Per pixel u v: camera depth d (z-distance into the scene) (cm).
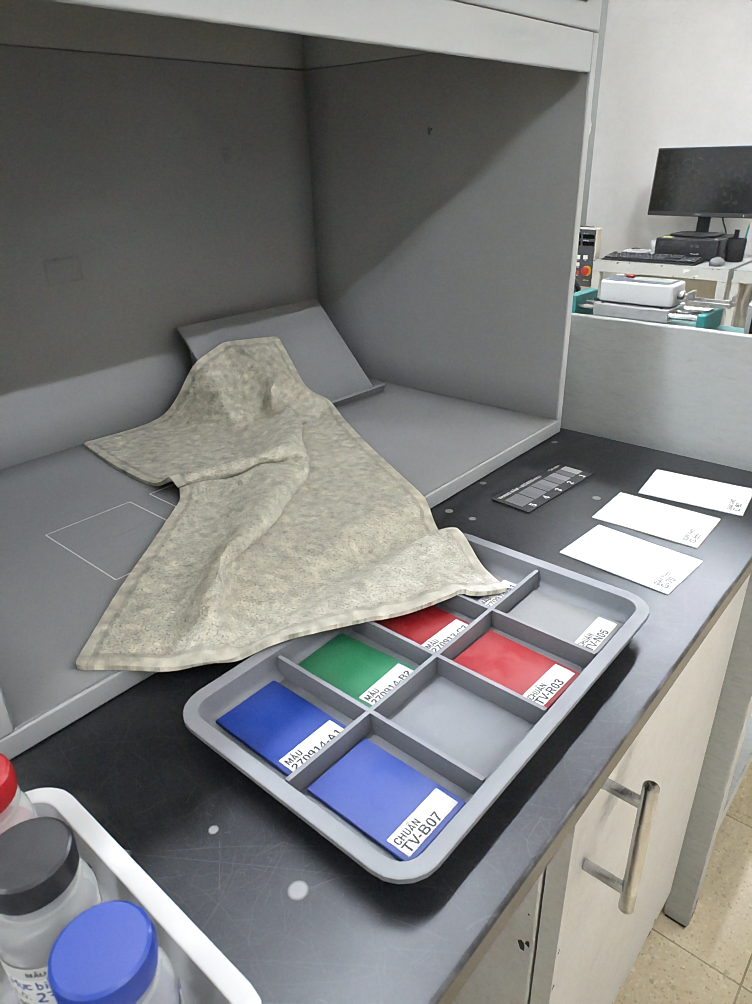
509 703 44.2
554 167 76.9
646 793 49.2
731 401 78.5
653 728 63.3
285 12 42.6
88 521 66.4
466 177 84.3
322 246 103.4
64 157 74.3
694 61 329.2
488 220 84.4
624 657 49.6
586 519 68.2
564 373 85.8
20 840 27.0
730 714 92.5
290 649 48.8
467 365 93.9
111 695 46.8
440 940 32.1
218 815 38.5
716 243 319.7
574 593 55.2
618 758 42.9
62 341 79.6
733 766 96.4
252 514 61.7
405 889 34.3
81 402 83.3
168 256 86.7
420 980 30.5
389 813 37.5
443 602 55.0
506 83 77.1
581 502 71.5
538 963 60.5
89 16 72.5
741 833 127.0
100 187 78.1
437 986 30.3
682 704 71.1
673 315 123.4
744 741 120.5
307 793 39.2
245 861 35.9
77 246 77.9
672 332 80.0
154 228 84.3
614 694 46.2
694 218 352.8
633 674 47.9
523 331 86.6
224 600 51.2
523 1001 63.9
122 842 37.1
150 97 79.5
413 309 96.5
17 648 49.2
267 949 31.9
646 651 50.1
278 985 30.5
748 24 311.1
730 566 59.9
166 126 81.9
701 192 326.6
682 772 83.4
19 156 71.1
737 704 91.3
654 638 51.4
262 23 41.7
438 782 39.6
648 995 103.1
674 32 330.3
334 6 45.2
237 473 72.1
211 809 38.9
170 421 89.0
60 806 35.7
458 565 57.9
